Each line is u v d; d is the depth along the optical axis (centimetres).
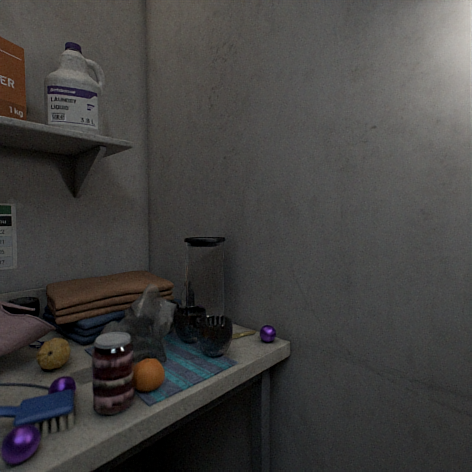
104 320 80.2
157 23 118.4
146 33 124.1
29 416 44.1
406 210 60.2
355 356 68.0
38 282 98.3
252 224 87.9
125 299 84.7
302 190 76.3
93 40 109.2
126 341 50.3
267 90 82.9
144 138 124.8
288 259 79.7
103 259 113.6
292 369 79.7
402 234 60.8
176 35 110.3
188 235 108.5
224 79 94.0
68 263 104.8
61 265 103.2
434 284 57.2
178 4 108.9
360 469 67.9
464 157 53.6
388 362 63.2
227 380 62.4
